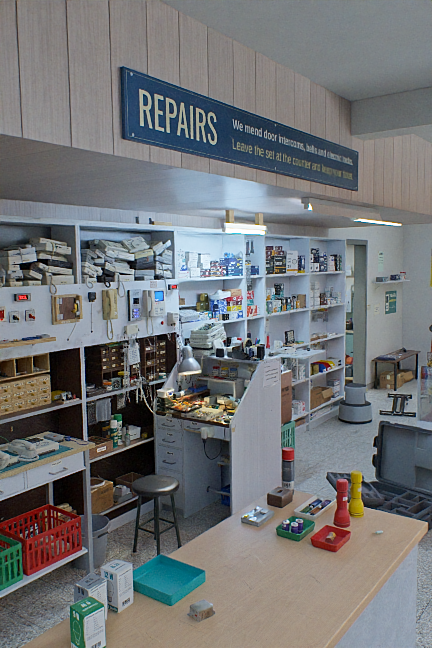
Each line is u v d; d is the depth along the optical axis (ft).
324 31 8.743
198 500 14.617
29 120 6.134
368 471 17.205
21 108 6.055
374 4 7.846
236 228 15.238
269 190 10.967
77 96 6.627
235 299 17.167
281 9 7.959
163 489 12.132
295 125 10.686
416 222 20.997
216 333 15.204
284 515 7.561
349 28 8.644
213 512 14.537
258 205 13.832
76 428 12.755
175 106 7.889
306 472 17.198
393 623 6.726
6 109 5.910
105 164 7.842
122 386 13.683
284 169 10.315
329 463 17.935
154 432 14.456
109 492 13.461
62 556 10.748
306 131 11.036
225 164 8.992
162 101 7.676
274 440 14.644
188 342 15.712
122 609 5.532
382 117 12.215
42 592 11.093
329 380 23.411
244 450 13.540
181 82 8.065
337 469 17.408
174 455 14.235
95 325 12.765
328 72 10.645
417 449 14.313
